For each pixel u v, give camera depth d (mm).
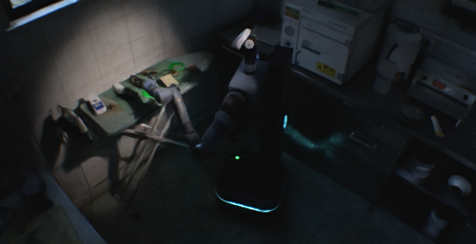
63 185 2274
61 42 1796
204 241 2316
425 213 2272
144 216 2452
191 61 2345
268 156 2079
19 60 1654
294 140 2576
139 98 2058
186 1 2347
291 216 2458
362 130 2080
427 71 1934
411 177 2072
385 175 2129
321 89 2145
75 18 1792
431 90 1978
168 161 2831
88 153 2323
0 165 1611
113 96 2074
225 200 2348
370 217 2436
